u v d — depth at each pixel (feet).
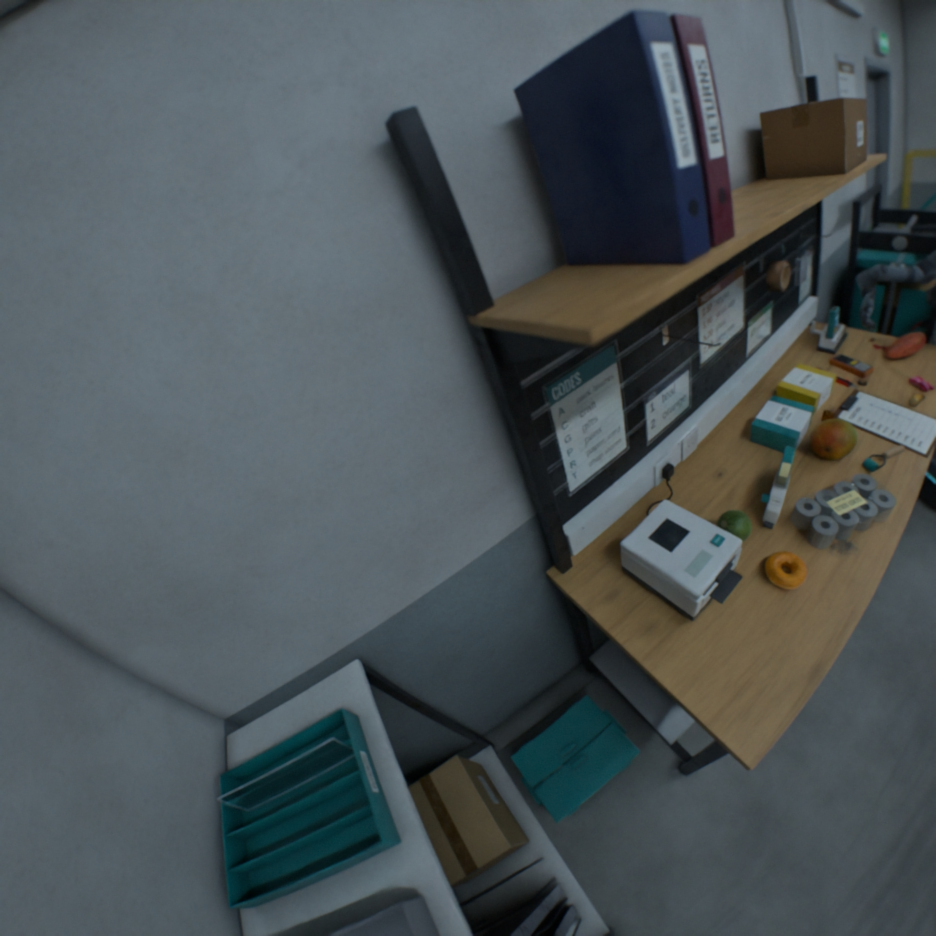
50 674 1.338
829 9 2.118
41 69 0.678
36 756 0.995
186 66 0.937
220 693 2.277
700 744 3.376
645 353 2.556
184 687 2.116
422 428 2.153
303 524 2.058
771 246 2.905
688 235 1.244
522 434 2.245
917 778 1.771
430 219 1.563
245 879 1.346
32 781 0.901
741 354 3.321
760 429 3.080
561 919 2.239
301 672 2.534
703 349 2.913
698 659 2.102
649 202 1.260
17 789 0.819
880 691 2.614
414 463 2.226
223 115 1.098
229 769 2.024
